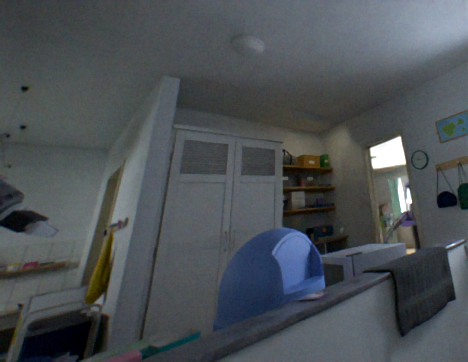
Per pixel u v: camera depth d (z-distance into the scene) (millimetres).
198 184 2495
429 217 3162
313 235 3745
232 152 2841
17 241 3195
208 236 2411
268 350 722
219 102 3282
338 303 937
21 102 2673
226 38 2282
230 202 2650
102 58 2277
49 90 2565
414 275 1267
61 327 1777
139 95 2876
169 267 2132
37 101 2698
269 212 2930
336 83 3292
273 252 1097
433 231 3092
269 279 1018
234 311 978
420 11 2341
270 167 3126
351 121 4412
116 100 2897
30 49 2069
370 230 3676
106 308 2029
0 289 2997
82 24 1929
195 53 2396
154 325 1951
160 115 2468
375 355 980
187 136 2561
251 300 981
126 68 2441
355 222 3881
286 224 3771
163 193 2279
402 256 1520
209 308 2235
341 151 4409
